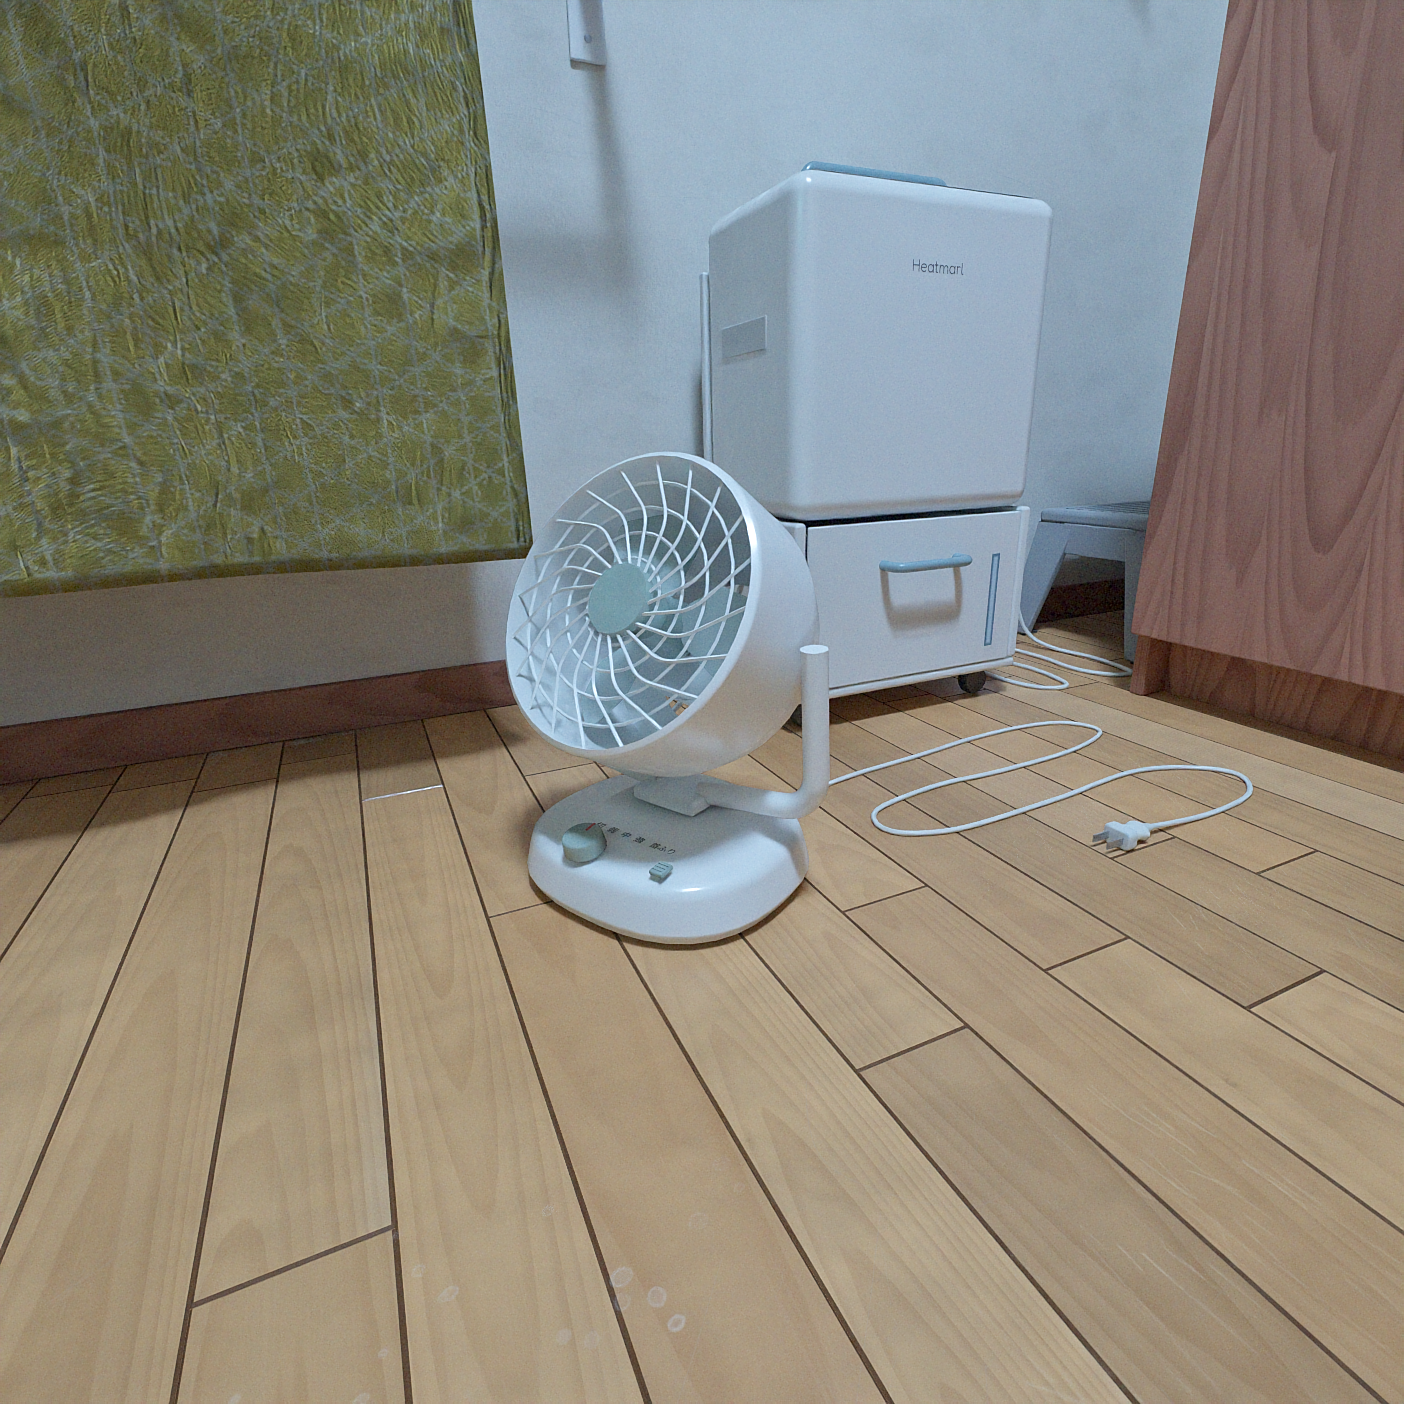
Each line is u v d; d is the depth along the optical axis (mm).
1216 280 787
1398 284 657
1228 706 903
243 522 609
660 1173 350
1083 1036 422
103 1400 271
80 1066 421
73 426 533
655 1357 279
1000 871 584
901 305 756
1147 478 1363
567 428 926
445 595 921
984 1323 287
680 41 860
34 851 651
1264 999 447
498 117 809
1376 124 654
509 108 810
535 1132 372
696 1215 330
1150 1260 308
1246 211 753
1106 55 1090
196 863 625
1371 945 490
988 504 883
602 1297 299
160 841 662
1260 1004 442
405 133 574
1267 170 731
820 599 812
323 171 561
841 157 973
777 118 927
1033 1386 268
